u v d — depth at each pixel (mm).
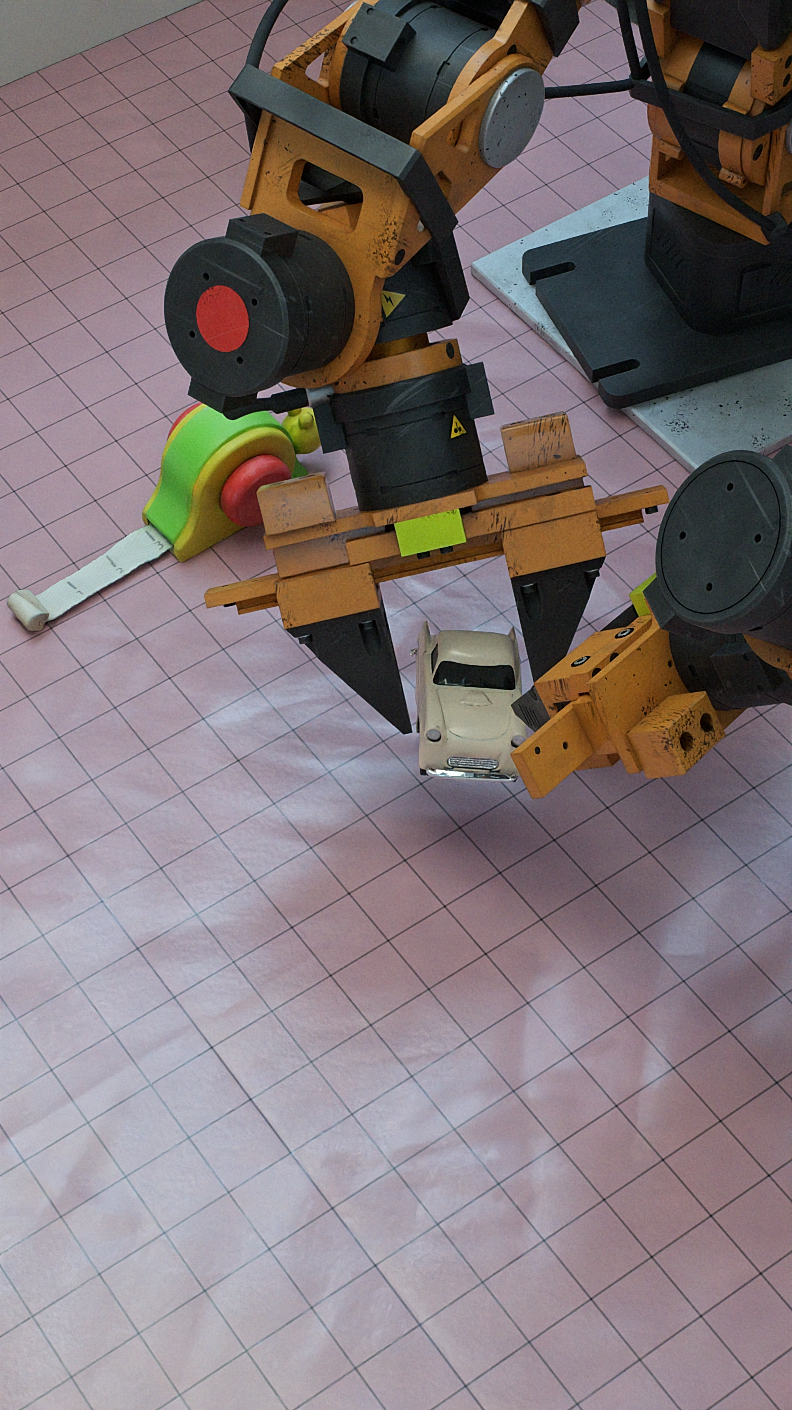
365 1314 956
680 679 911
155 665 1172
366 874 1091
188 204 1393
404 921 1074
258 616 1191
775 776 1120
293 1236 978
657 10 1149
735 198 1162
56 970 1062
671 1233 975
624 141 1419
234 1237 979
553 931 1068
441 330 1319
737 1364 939
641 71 1173
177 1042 1037
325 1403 933
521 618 1008
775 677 872
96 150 1427
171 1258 973
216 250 905
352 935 1070
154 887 1089
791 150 1184
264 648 1177
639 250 1329
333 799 1118
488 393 993
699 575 797
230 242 901
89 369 1307
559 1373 938
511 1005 1045
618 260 1324
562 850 1096
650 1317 952
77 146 1429
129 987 1056
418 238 927
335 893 1084
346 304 931
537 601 1007
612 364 1272
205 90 1461
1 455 1267
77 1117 1015
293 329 901
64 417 1284
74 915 1081
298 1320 955
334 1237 977
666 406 1264
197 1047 1036
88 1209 988
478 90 911
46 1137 1010
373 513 982
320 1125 1010
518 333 1316
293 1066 1028
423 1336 949
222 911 1080
